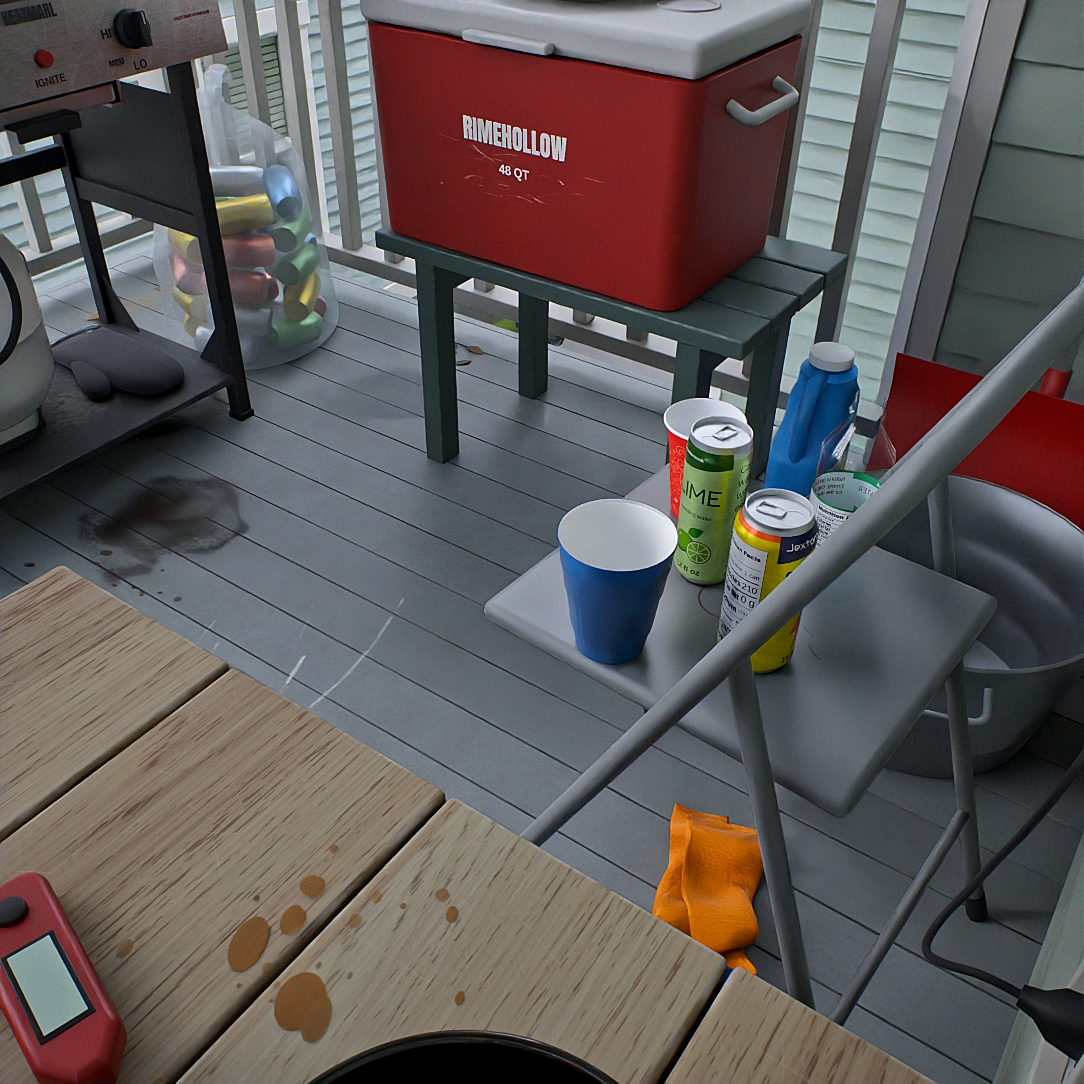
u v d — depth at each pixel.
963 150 1.636
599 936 0.385
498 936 0.385
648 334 2.132
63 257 2.464
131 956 0.377
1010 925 1.241
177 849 0.413
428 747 1.446
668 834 1.337
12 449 1.832
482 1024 0.359
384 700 1.514
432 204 1.673
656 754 1.439
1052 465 1.621
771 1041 0.355
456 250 1.695
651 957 0.379
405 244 1.739
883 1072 0.348
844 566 0.639
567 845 1.323
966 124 1.616
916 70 4.452
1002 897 1.270
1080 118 1.534
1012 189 1.633
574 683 1.543
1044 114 1.558
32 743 0.455
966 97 1.597
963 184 1.661
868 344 5.191
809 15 1.517
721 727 0.873
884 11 1.562
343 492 1.915
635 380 2.245
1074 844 1.331
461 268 1.695
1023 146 1.600
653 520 0.913
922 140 4.588
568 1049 0.353
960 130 1.625
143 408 1.943
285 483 1.936
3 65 1.394
